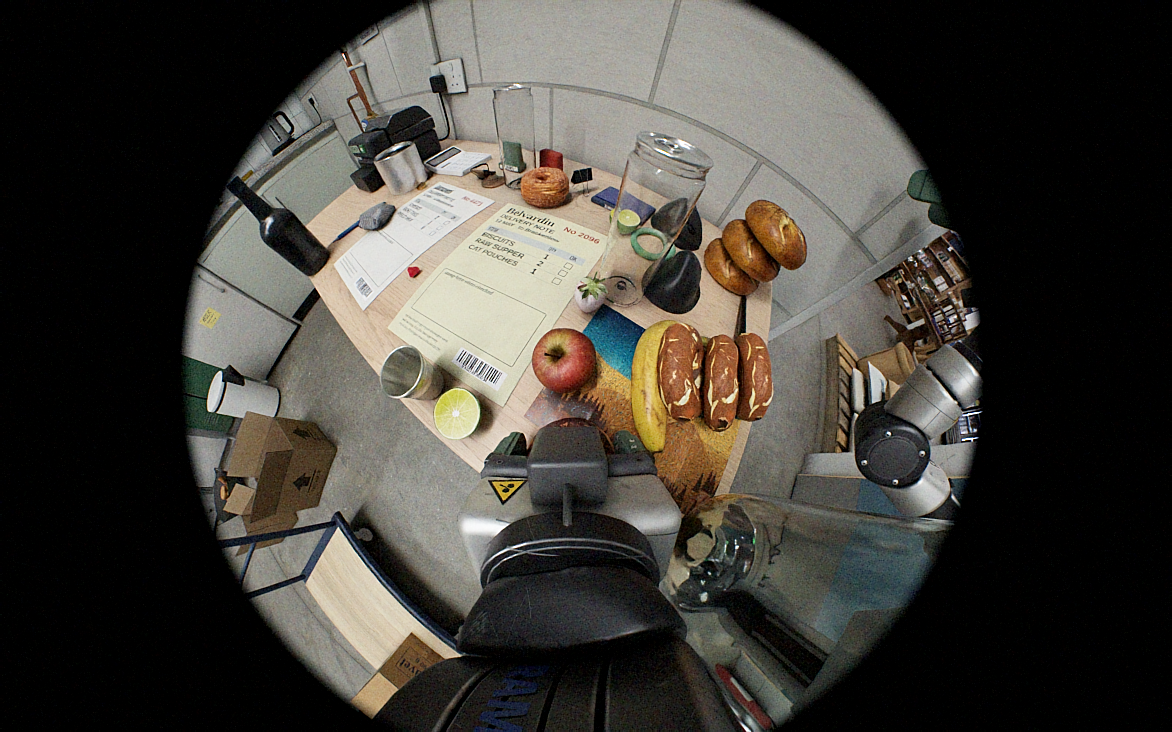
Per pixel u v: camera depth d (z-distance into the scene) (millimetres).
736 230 233
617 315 257
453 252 268
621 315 258
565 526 57
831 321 1433
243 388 480
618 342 246
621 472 100
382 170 253
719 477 208
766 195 248
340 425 787
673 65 150
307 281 824
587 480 75
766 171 216
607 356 239
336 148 524
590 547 53
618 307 261
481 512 69
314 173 508
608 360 238
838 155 122
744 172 241
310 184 526
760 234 195
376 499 716
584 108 271
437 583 639
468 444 197
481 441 200
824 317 1426
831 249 230
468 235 282
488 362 224
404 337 222
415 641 383
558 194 291
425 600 596
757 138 184
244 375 552
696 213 274
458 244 275
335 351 900
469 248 272
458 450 194
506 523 67
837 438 900
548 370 172
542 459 75
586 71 202
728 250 249
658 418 192
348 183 731
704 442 219
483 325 236
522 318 243
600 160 365
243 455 344
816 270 279
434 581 640
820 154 140
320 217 298
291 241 167
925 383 82
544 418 213
